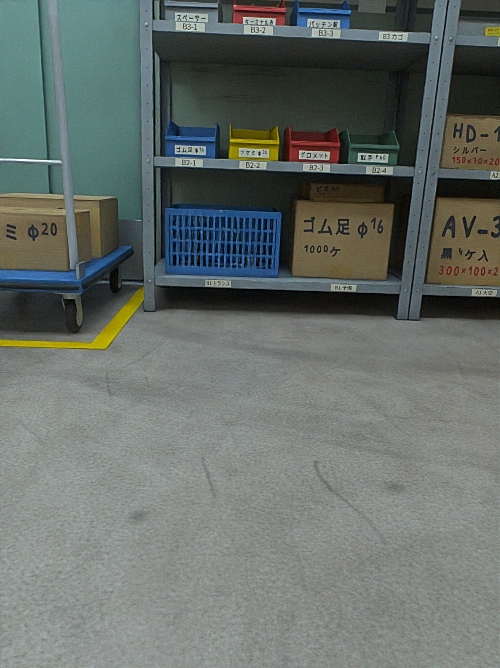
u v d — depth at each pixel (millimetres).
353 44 1623
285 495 782
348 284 1780
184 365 1300
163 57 1909
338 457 896
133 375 1223
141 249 2232
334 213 1800
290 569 634
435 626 560
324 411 1073
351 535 700
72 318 1478
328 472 849
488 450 940
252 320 1736
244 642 532
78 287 1407
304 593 598
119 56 2028
